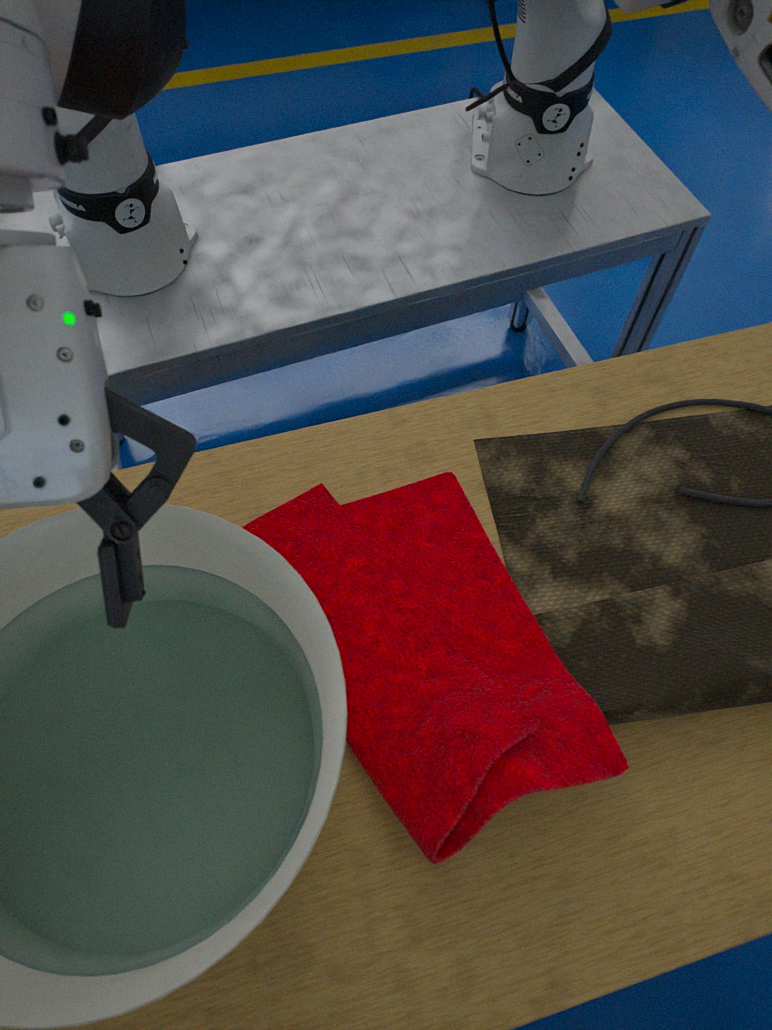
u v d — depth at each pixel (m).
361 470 0.584
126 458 1.490
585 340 1.669
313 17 2.394
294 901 0.428
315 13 2.407
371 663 0.493
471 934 0.420
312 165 1.080
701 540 0.553
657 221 1.021
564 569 0.539
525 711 0.432
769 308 1.727
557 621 0.516
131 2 0.318
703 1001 1.026
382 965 0.412
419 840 0.416
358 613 0.513
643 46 2.320
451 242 0.995
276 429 1.531
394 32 2.350
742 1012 1.019
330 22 2.379
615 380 0.635
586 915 0.426
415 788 0.430
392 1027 0.398
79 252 0.895
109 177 0.811
